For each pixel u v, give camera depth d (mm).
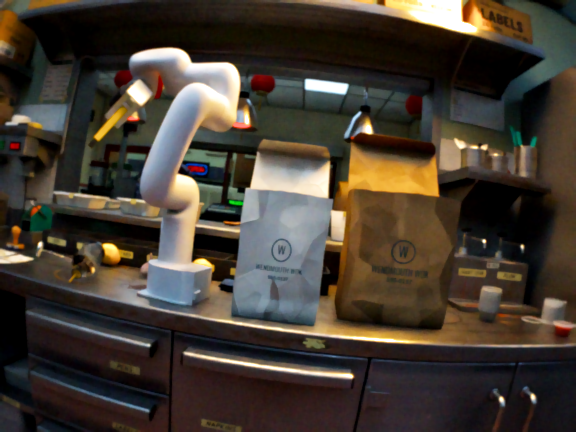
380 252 783
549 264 1058
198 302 788
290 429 682
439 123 1345
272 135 5876
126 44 1398
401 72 1357
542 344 663
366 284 787
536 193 1128
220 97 723
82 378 703
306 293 722
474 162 1105
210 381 688
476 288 1102
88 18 1274
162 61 751
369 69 1388
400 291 779
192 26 1378
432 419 669
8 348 861
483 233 1344
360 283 789
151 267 766
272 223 723
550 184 1037
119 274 930
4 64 1205
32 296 708
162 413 695
